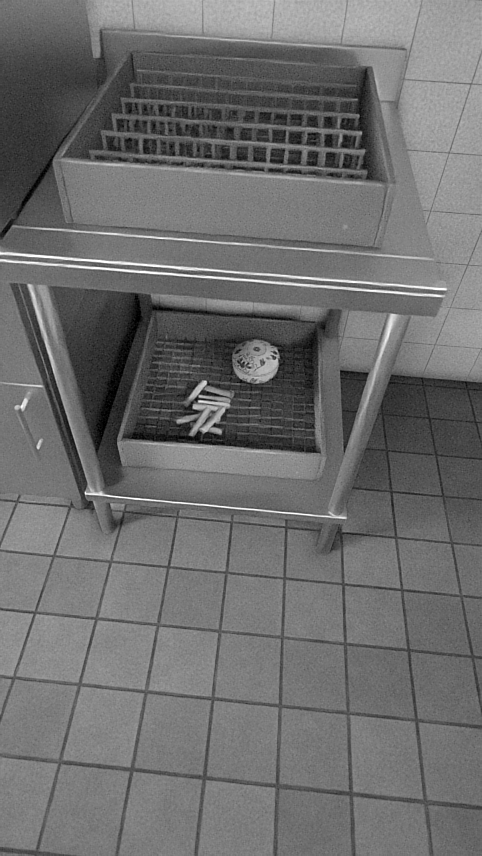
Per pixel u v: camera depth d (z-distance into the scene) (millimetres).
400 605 1376
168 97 1165
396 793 1120
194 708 1209
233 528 1500
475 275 1585
